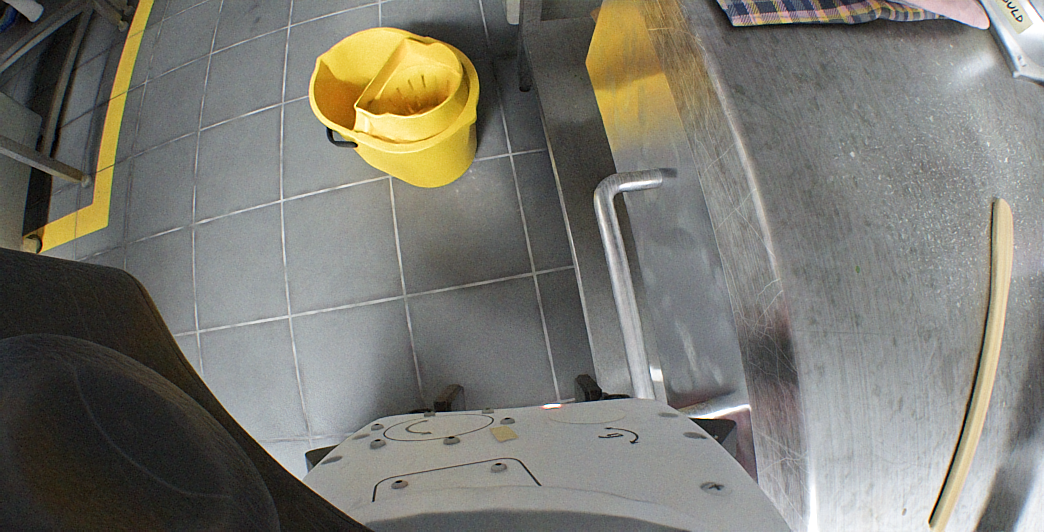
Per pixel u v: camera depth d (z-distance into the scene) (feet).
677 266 0.773
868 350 0.398
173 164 3.082
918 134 0.459
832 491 0.367
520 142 3.222
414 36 2.427
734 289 0.510
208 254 2.959
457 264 3.037
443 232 3.073
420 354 2.915
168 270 2.915
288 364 2.849
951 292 0.417
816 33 0.476
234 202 3.045
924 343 0.403
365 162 3.145
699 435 0.276
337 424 2.793
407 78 2.489
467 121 2.321
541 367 2.936
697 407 0.705
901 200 0.436
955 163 0.457
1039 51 0.475
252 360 2.836
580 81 2.509
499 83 3.310
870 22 0.494
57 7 2.650
